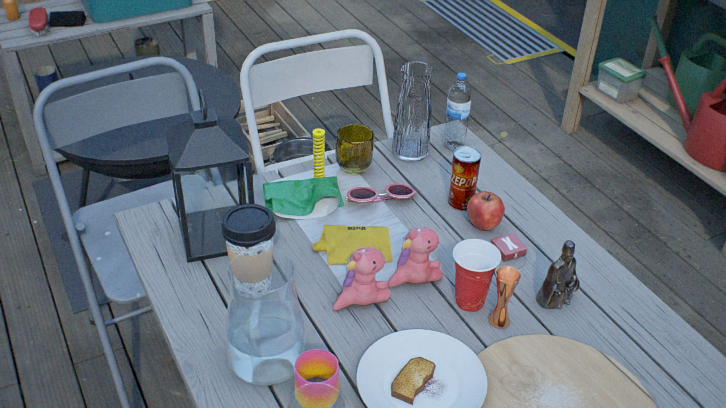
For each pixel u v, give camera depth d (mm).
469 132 1786
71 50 3605
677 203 2823
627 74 2889
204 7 2794
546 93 3420
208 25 2819
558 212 1564
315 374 1213
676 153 2683
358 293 1315
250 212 1299
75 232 1879
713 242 2655
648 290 1394
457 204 1551
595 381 1217
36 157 2785
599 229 2692
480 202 1472
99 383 2108
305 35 3790
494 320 1310
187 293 1354
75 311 2307
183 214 1347
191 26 3095
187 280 1379
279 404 1193
